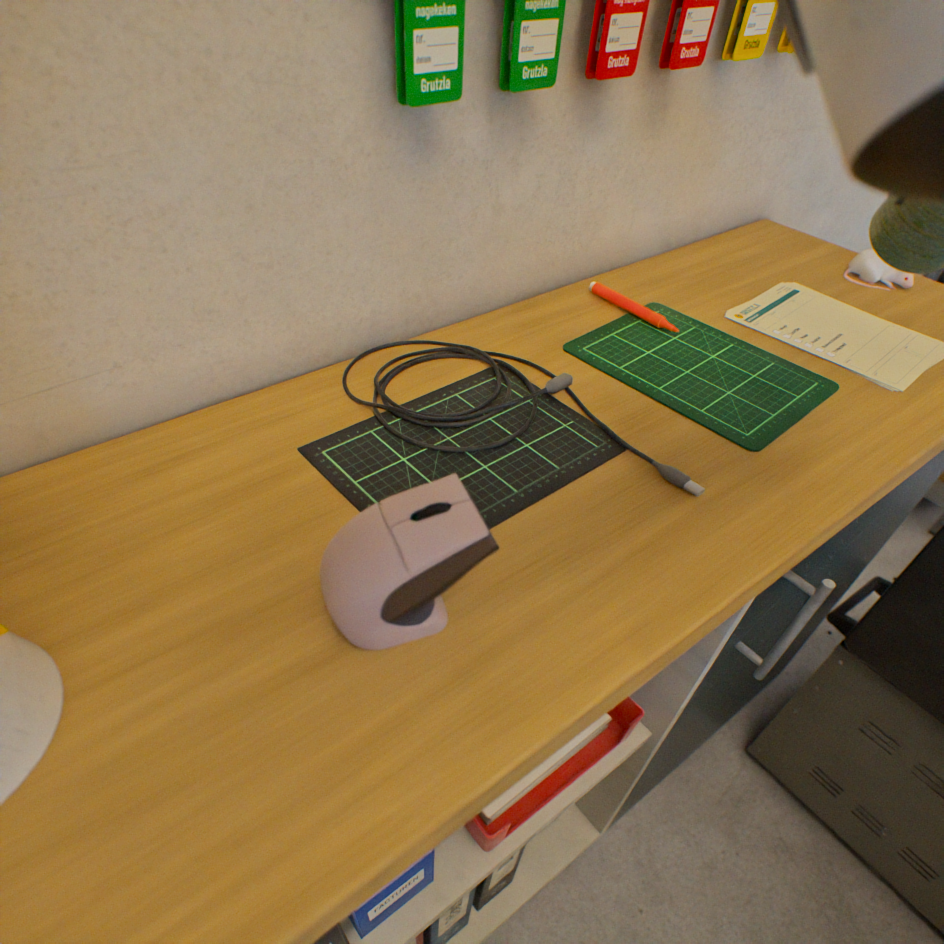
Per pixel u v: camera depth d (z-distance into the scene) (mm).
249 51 438
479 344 675
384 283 623
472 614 430
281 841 326
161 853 320
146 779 345
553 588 448
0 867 312
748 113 803
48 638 403
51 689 368
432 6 459
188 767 350
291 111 478
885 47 181
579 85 621
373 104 511
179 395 563
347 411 583
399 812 338
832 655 1039
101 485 502
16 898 303
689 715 846
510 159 625
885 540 1009
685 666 709
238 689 384
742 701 1201
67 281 456
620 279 799
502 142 607
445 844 719
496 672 400
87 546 458
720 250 875
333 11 454
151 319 508
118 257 466
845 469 554
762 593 618
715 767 1310
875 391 643
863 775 1092
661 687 763
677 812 1244
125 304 489
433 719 376
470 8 512
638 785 987
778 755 1245
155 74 414
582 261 782
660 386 629
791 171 944
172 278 499
